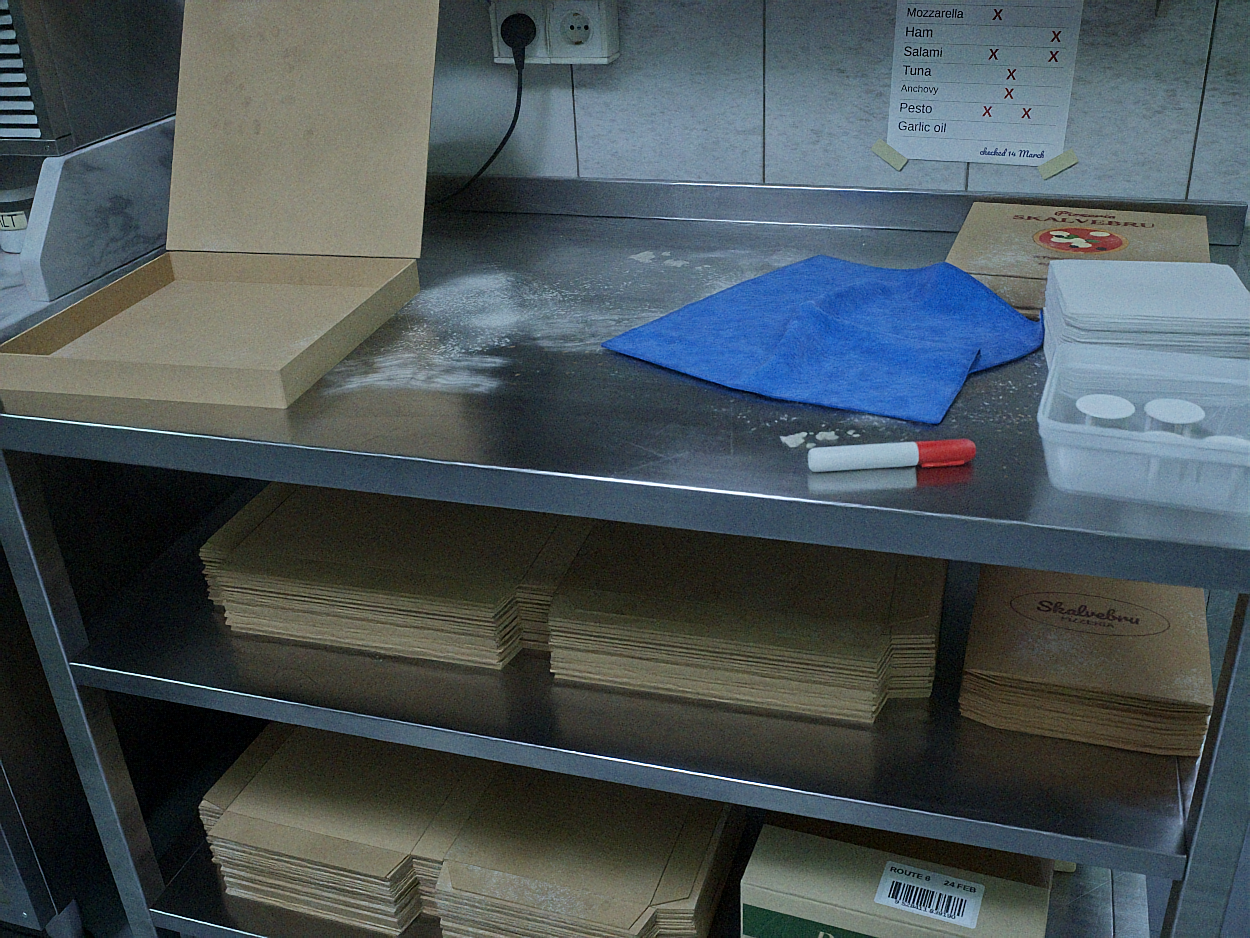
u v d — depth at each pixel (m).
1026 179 1.505
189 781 2.005
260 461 1.090
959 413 1.064
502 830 1.486
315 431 1.093
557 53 1.560
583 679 1.278
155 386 1.167
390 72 1.405
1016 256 1.297
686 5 1.531
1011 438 1.018
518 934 1.405
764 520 0.963
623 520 1.003
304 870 1.473
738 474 0.985
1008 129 1.483
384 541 1.393
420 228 1.395
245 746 2.077
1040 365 1.147
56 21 1.422
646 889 1.393
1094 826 1.062
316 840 1.485
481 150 1.703
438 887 1.414
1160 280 1.115
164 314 1.378
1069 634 1.199
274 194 1.439
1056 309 1.111
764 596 1.260
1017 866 1.262
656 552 1.345
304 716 1.272
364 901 1.470
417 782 1.568
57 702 1.388
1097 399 0.992
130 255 1.571
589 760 1.180
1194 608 1.227
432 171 1.740
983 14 1.432
